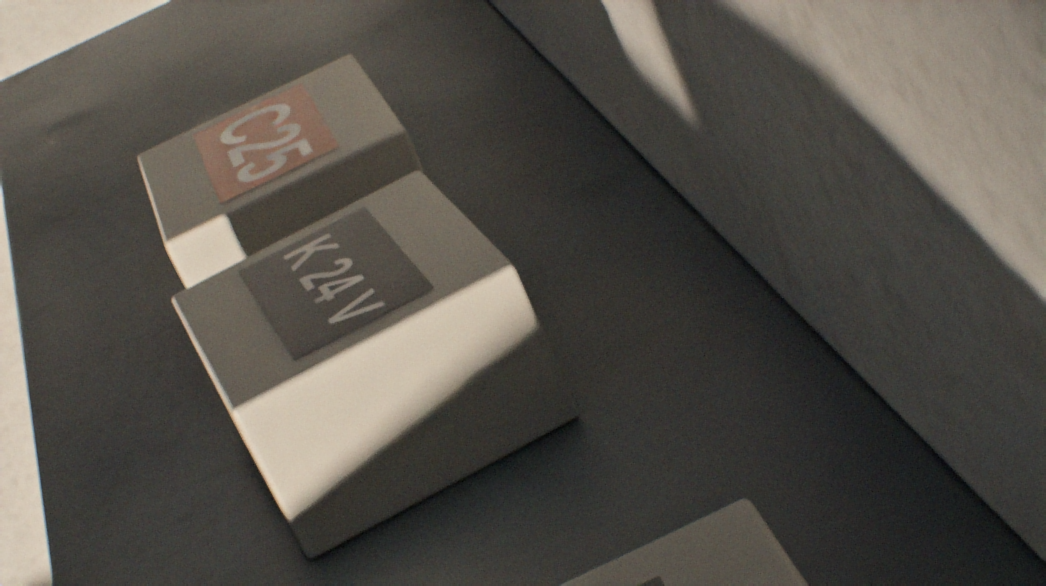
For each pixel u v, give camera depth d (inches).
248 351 21.98
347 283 22.44
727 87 20.66
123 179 33.35
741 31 19.08
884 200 17.14
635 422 21.67
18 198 34.44
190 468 24.44
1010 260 14.75
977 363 16.75
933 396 18.58
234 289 23.43
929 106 14.89
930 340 17.80
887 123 16.06
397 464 21.68
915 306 17.75
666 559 15.09
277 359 21.57
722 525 15.19
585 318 23.91
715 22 19.88
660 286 23.88
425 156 29.57
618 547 19.93
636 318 23.48
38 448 26.41
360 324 21.51
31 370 28.47
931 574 17.89
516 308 21.54
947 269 16.34
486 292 21.39
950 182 15.24
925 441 19.64
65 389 27.55
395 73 32.77
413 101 31.50
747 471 20.19
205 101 35.00
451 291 21.39
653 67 23.74
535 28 30.80
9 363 61.98
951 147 14.84
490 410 21.81
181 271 25.51
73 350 28.50
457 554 20.86
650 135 25.90
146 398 26.42
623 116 27.11
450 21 33.81
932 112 14.88
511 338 21.63
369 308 21.74
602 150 27.53
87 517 24.38
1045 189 13.41
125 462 25.18
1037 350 15.12
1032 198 13.72
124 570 23.04
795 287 21.96
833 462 19.78
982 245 15.21
